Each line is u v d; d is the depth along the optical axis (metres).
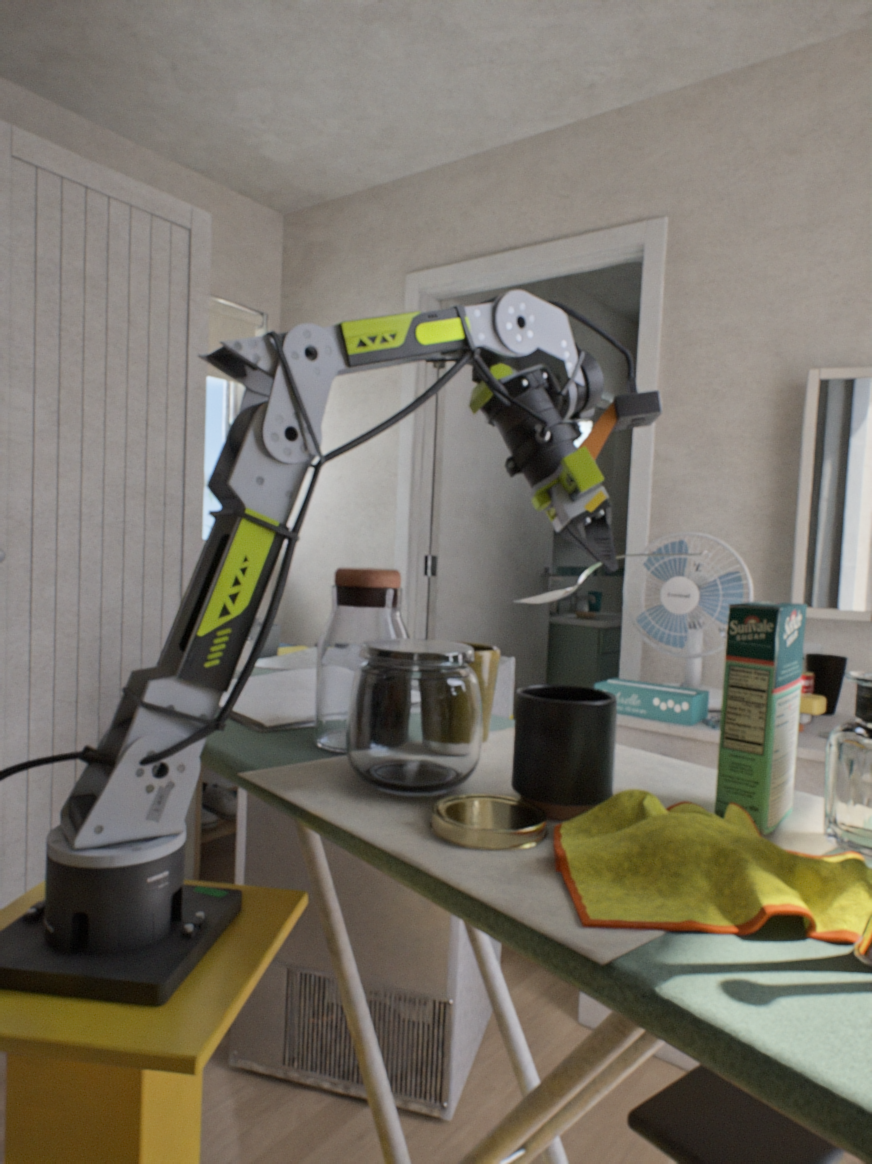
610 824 0.564
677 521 2.203
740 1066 0.349
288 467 0.600
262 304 3.084
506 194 2.518
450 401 2.828
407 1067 1.584
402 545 2.779
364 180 2.810
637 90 2.203
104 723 2.028
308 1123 1.520
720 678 2.139
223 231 2.918
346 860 1.561
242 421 0.605
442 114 2.364
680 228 2.185
